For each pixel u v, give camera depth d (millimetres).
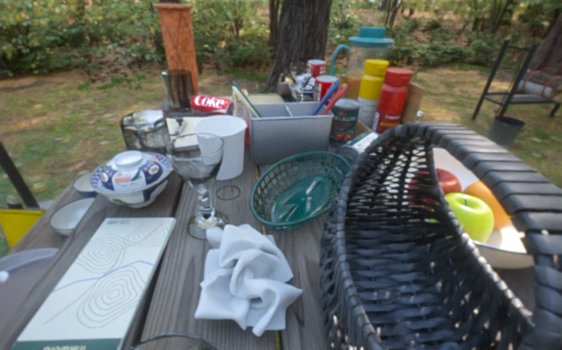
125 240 382
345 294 209
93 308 298
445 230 282
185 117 791
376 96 652
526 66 2326
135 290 318
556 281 101
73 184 927
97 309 298
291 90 876
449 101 3422
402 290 315
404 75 536
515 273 356
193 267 353
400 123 617
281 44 3299
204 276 336
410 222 327
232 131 553
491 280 221
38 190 1690
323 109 589
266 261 311
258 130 530
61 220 823
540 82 2564
